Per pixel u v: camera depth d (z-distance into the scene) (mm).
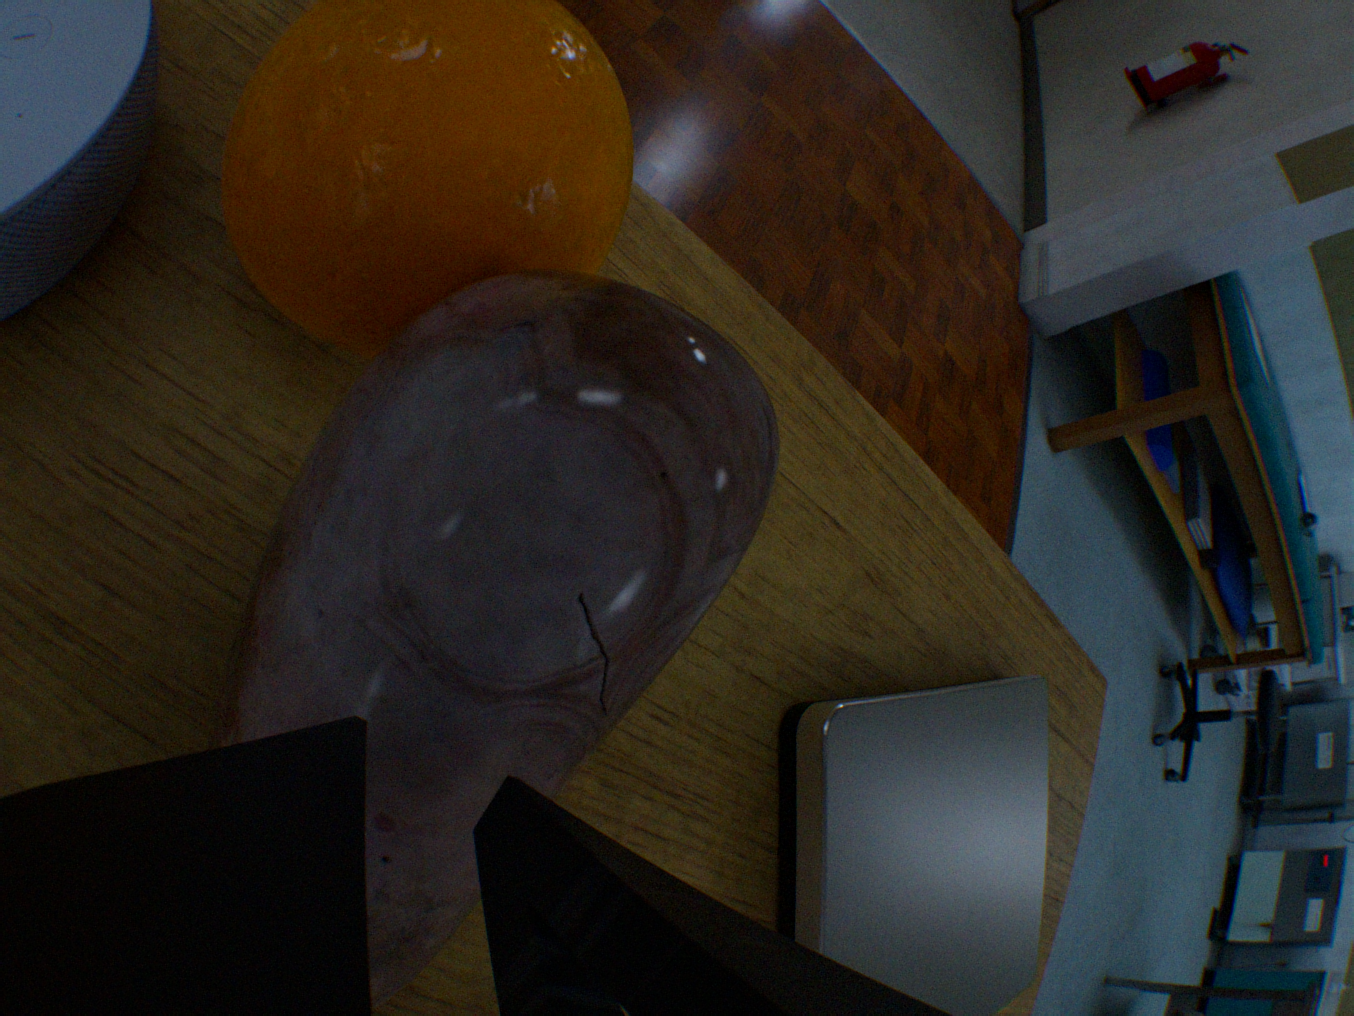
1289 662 2380
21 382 111
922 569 266
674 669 193
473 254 109
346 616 86
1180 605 2825
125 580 120
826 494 240
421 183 99
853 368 1522
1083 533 2146
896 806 207
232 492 136
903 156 1902
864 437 259
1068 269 2053
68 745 106
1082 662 346
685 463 87
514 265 115
